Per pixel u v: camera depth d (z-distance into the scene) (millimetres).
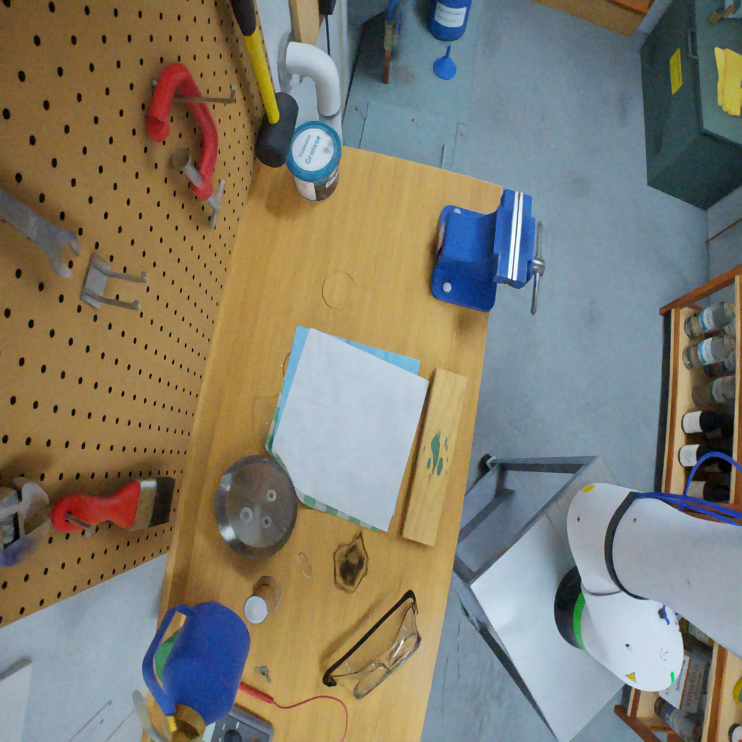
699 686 1217
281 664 695
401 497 734
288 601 710
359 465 737
